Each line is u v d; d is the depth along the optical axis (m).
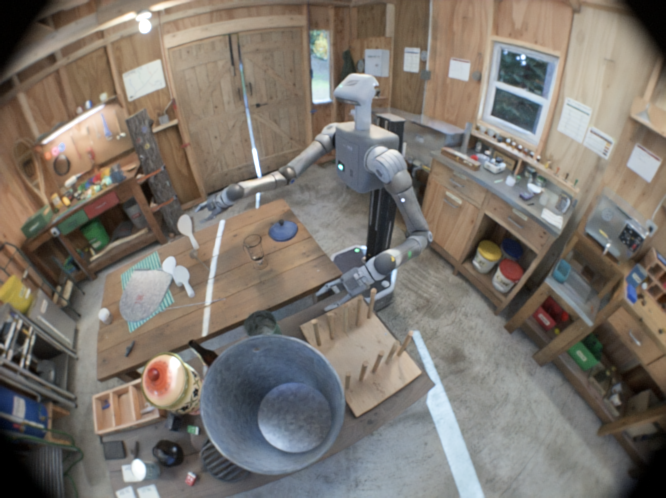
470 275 1.739
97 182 1.680
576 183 1.127
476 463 0.865
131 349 0.686
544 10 0.629
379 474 0.912
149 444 0.466
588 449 0.635
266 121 2.725
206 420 0.349
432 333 1.550
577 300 0.914
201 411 0.355
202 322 0.819
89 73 1.074
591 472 0.503
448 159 1.516
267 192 2.914
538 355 1.235
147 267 1.019
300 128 3.057
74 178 1.364
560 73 0.809
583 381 0.925
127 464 0.381
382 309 1.638
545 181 1.166
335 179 3.098
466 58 1.442
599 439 0.643
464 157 1.445
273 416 0.605
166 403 0.445
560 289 0.986
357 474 0.920
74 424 0.760
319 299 1.097
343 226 2.393
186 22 1.383
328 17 2.083
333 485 0.873
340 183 3.017
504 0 0.808
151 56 1.428
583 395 0.904
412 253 0.847
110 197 1.586
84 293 1.696
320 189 2.917
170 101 1.902
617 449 0.508
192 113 2.157
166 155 2.265
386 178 0.844
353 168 0.991
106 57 1.099
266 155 3.060
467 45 1.351
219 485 0.424
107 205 1.602
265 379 0.611
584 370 0.965
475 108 1.660
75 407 0.850
